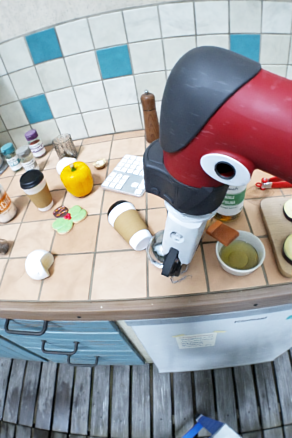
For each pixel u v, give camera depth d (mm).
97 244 566
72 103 783
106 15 577
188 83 179
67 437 976
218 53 174
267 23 568
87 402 1078
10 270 553
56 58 667
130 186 661
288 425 854
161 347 696
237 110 174
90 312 466
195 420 972
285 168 183
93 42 637
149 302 457
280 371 1025
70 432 1015
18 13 571
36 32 601
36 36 609
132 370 1163
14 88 730
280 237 478
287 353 1072
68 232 602
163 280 482
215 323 535
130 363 1078
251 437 859
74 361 1092
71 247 570
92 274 517
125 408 1041
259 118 169
